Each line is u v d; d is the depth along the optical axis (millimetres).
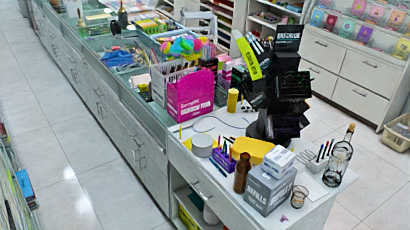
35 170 2623
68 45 3165
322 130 3277
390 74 2982
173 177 1967
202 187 1584
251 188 1288
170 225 2255
